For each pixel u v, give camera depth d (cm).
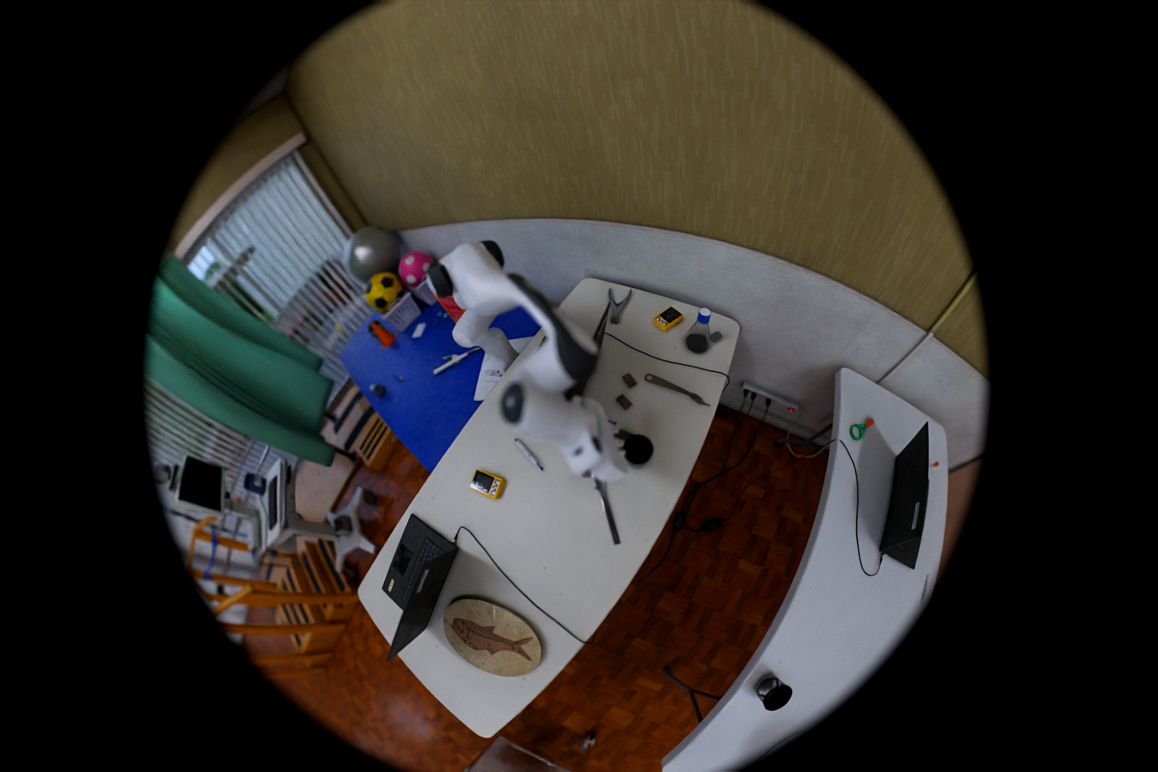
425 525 73.2
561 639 49.4
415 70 49.5
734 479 121.1
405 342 177.3
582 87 48.2
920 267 25.9
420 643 51.0
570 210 95.6
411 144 90.8
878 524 36.7
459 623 53.3
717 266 80.7
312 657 67.9
